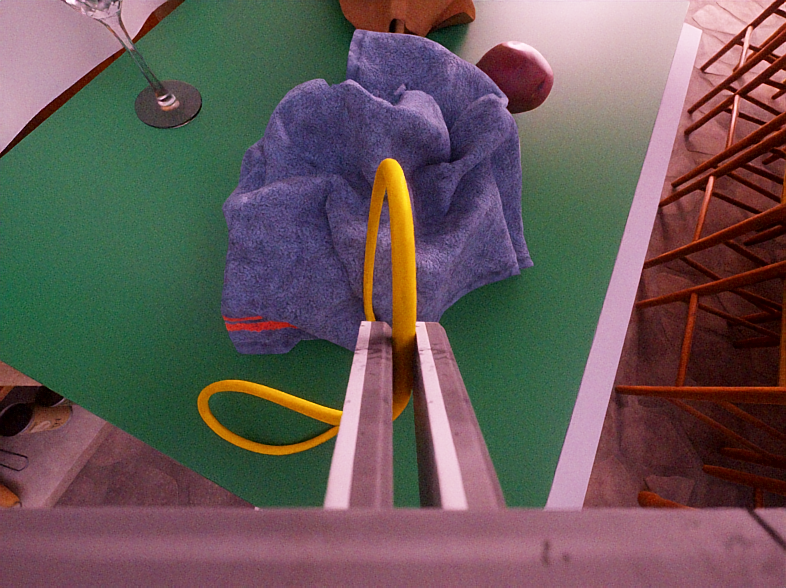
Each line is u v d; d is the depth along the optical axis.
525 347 0.296
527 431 0.273
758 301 0.883
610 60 0.427
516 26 0.430
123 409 0.250
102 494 0.839
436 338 0.082
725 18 1.724
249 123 0.343
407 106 0.226
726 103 1.274
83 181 0.305
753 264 1.252
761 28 1.730
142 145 0.323
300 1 0.406
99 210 0.298
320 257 0.231
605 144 0.381
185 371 0.263
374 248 0.197
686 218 1.292
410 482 0.253
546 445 0.271
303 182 0.230
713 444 1.024
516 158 0.280
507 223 0.309
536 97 0.336
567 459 0.272
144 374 0.259
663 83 0.423
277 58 0.374
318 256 0.231
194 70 0.358
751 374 1.112
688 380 1.084
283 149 0.249
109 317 0.270
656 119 0.406
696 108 1.448
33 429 0.754
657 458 0.996
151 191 0.308
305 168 0.264
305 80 0.368
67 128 0.321
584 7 0.456
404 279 0.081
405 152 0.257
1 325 0.260
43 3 0.290
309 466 0.250
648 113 0.403
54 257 0.281
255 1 0.399
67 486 0.830
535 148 0.369
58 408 0.810
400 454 0.259
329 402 0.266
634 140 0.387
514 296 0.310
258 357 0.271
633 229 0.351
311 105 0.258
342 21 0.403
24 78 0.303
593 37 0.438
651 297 1.165
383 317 0.263
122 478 0.852
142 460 0.870
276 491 0.243
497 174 0.294
